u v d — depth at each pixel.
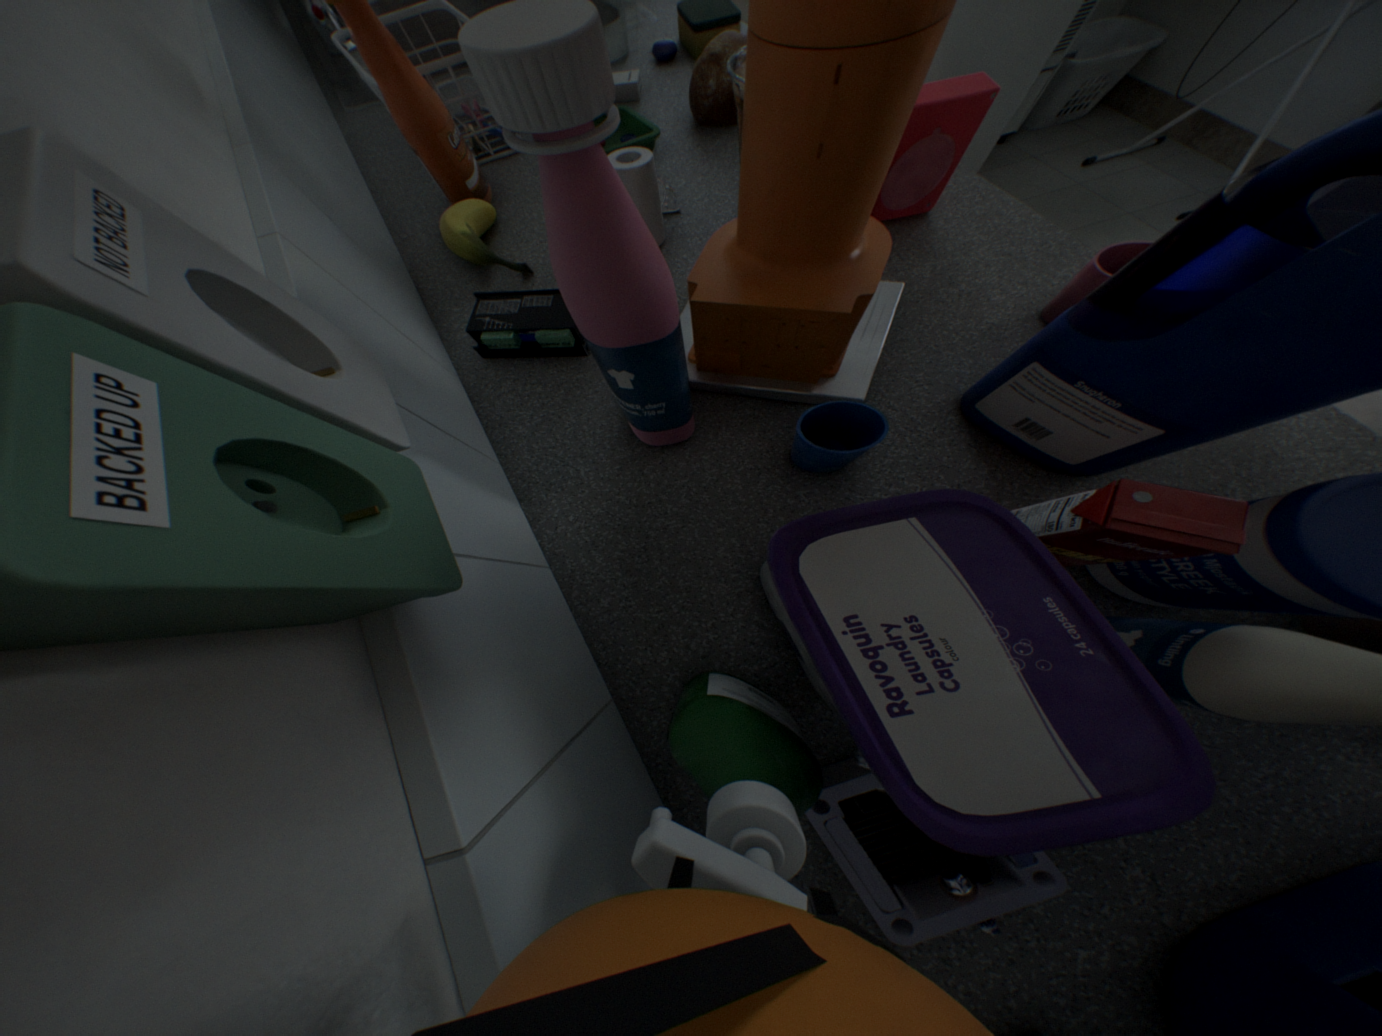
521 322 0.317
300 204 0.249
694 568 0.267
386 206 0.440
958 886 0.186
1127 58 1.446
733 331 0.248
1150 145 1.545
